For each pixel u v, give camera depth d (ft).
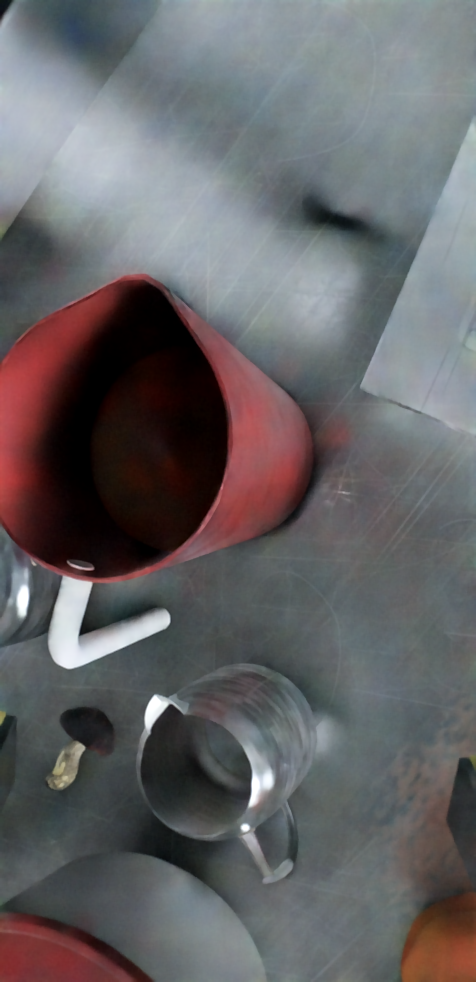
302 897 1.500
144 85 1.607
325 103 1.495
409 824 1.440
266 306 1.528
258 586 1.530
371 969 1.459
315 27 1.501
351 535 1.479
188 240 1.575
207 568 1.560
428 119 1.438
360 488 1.474
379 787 1.460
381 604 1.462
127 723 1.609
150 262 1.599
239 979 1.537
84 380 1.283
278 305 1.521
